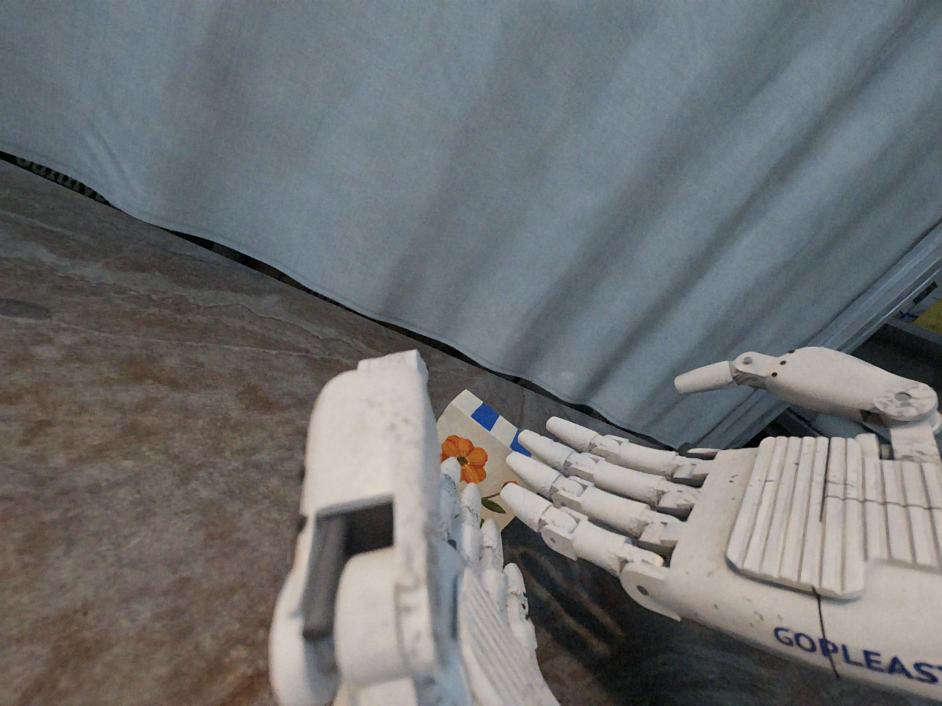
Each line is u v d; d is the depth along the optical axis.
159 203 0.365
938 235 0.556
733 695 0.292
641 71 0.405
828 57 0.430
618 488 0.169
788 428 1.076
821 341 0.631
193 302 0.312
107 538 0.160
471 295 0.511
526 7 0.344
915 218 0.578
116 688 0.129
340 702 0.060
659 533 0.133
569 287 0.520
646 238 0.517
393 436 0.053
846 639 0.085
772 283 0.580
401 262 0.447
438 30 0.344
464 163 0.407
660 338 0.621
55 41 0.310
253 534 0.193
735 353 0.664
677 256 0.526
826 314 0.645
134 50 0.313
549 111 0.406
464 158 0.404
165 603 0.154
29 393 0.188
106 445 0.189
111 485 0.176
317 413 0.058
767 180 0.494
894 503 0.099
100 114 0.337
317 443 0.053
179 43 0.309
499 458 0.246
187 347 0.270
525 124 0.406
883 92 0.471
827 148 0.499
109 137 0.343
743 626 0.100
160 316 0.279
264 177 0.392
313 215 0.415
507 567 0.179
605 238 0.492
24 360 0.200
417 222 0.426
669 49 0.396
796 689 0.342
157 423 0.212
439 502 0.061
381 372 0.063
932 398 0.120
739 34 0.395
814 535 0.099
